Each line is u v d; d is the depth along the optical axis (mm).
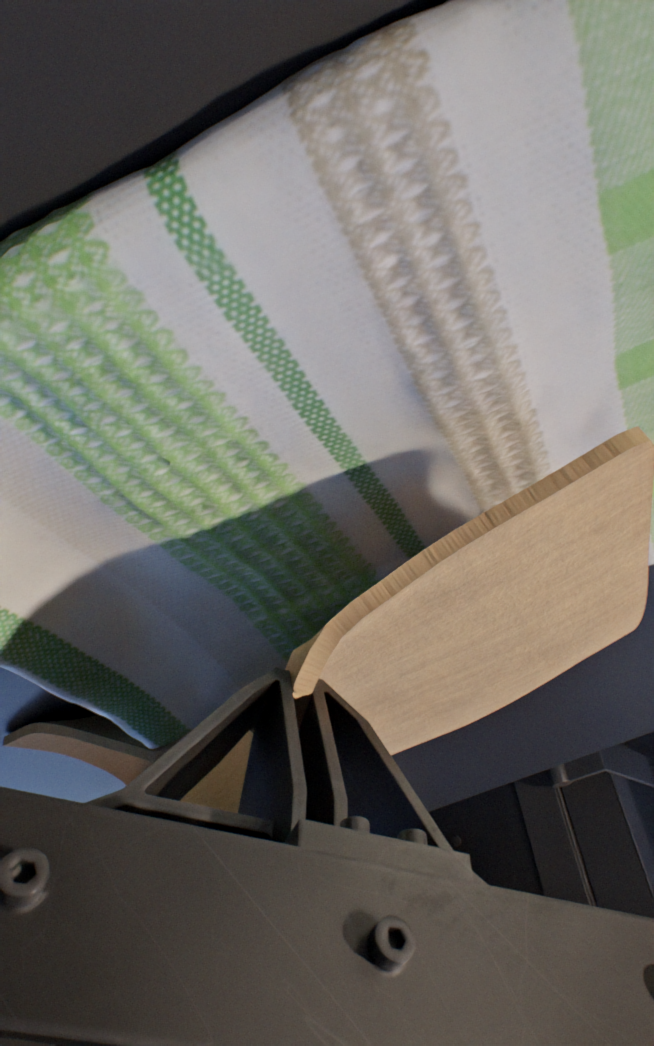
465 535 142
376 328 136
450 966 78
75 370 135
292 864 80
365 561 208
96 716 292
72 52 108
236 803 151
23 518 173
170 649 226
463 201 118
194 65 112
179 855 76
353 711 143
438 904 82
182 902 73
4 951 64
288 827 109
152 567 196
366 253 123
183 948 70
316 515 184
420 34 102
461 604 168
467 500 193
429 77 104
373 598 142
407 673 195
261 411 152
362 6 108
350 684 187
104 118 116
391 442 164
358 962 75
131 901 71
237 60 112
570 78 104
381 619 153
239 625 223
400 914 80
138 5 105
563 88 105
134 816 77
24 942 65
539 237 124
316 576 208
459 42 102
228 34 109
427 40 102
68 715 302
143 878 73
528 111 107
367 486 179
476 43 102
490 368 144
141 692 234
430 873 85
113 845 74
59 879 70
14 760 335
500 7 100
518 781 895
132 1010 64
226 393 145
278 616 220
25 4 103
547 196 119
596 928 88
